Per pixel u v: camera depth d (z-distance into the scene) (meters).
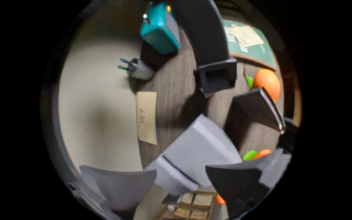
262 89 0.063
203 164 0.106
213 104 0.233
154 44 0.210
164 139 0.315
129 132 0.347
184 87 0.272
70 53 0.064
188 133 0.117
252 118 0.153
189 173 0.116
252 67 0.156
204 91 0.129
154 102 0.321
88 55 0.137
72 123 0.115
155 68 0.322
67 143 0.080
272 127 0.062
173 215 0.432
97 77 0.196
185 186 0.119
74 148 0.102
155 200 0.491
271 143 0.109
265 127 0.138
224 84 0.108
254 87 0.132
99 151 0.197
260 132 0.149
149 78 0.326
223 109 0.219
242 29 0.119
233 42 0.159
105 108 0.240
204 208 0.520
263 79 0.093
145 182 0.052
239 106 0.194
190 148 0.116
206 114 0.244
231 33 0.152
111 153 0.245
